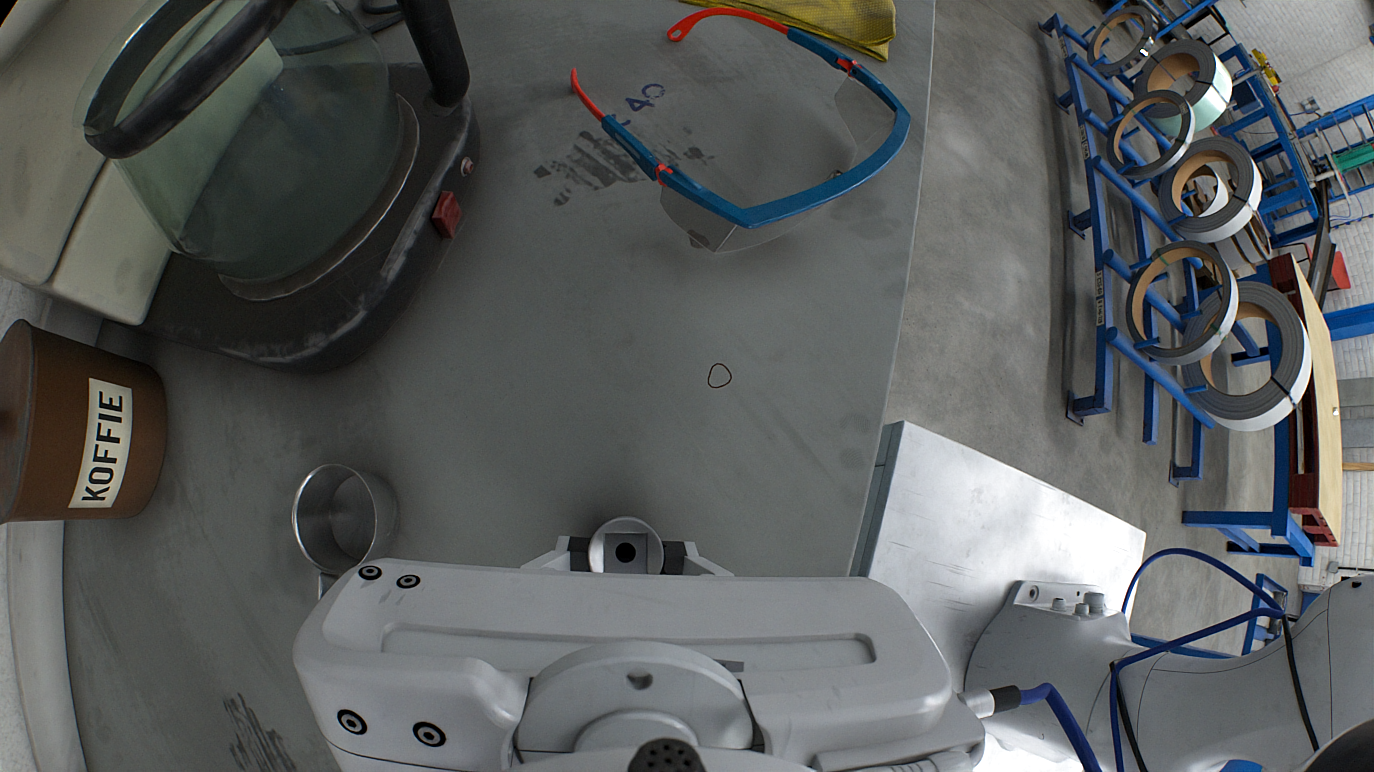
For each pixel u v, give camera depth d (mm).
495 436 217
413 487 207
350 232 159
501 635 122
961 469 416
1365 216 1372
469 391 214
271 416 184
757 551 248
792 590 168
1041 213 1467
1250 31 1547
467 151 185
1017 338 1398
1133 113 1251
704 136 243
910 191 275
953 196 1356
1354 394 1802
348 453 198
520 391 220
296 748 182
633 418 234
